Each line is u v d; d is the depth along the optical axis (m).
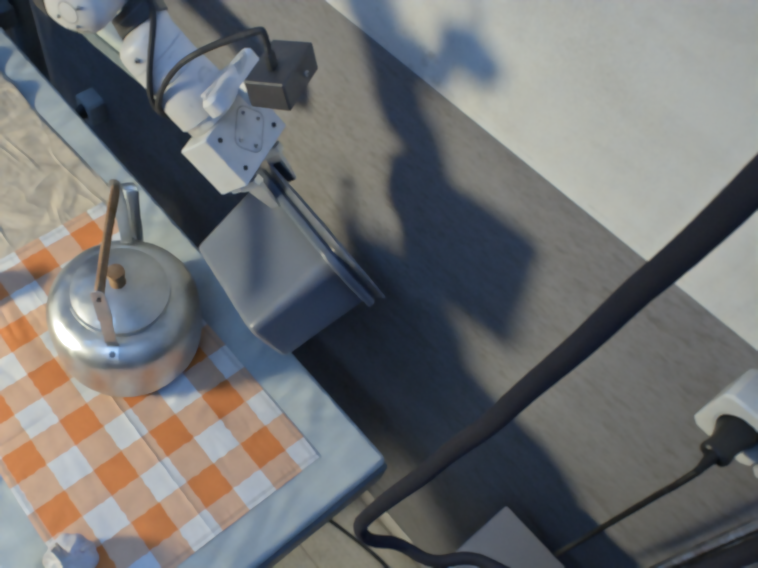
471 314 1.049
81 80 1.897
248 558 0.890
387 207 1.077
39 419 0.972
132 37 0.772
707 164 0.643
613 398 0.901
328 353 1.541
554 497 1.129
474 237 0.953
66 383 0.998
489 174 0.868
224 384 1.002
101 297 0.790
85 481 0.932
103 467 0.941
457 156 0.897
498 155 0.840
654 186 0.697
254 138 0.843
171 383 1.001
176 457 0.949
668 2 0.596
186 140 1.549
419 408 1.337
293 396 0.996
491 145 0.841
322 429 0.973
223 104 0.760
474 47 0.784
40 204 1.148
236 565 0.885
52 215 1.138
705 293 0.714
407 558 1.773
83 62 1.811
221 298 1.070
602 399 0.919
